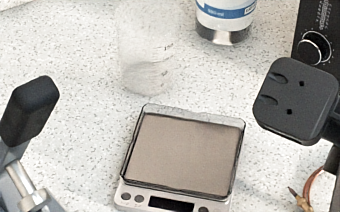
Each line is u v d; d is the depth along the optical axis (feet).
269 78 1.864
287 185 2.723
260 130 2.895
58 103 2.964
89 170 2.746
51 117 2.914
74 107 2.951
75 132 2.866
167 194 2.645
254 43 3.224
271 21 3.323
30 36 3.219
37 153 2.793
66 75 3.068
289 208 2.655
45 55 3.143
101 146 2.823
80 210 2.628
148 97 2.997
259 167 2.775
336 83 1.835
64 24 3.276
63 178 2.719
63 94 2.997
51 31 3.243
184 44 3.209
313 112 1.832
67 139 2.842
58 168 2.749
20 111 1.953
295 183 2.730
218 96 3.010
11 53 3.146
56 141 2.834
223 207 2.615
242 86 3.051
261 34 3.264
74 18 3.304
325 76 1.842
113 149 2.815
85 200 2.657
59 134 2.857
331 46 2.896
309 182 2.734
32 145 2.818
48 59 3.128
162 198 2.642
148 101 2.983
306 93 1.843
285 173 2.759
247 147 2.837
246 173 2.755
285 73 1.860
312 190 2.710
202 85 3.049
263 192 2.699
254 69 3.118
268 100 1.862
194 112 2.949
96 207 2.638
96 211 2.627
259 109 1.855
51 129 2.873
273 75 1.868
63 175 2.728
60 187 2.692
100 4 3.371
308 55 2.925
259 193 2.696
